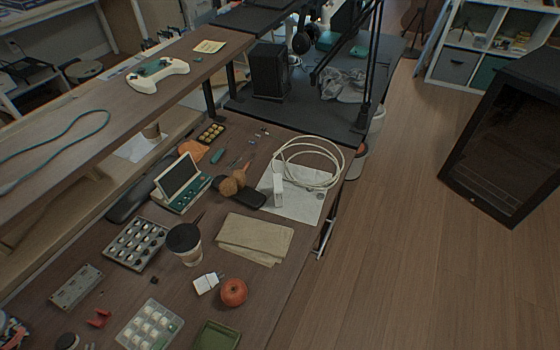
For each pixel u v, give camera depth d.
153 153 1.043
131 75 0.738
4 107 2.127
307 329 1.389
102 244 0.823
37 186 0.519
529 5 2.230
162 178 0.853
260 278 0.766
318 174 1.016
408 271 1.592
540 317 1.445
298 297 1.488
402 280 1.558
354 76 1.411
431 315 1.442
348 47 1.691
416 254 1.661
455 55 2.672
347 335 1.375
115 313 0.701
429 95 2.769
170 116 1.189
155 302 0.720
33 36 2.568
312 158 1.070
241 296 0.689
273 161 1.054
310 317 1.425
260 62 1.190
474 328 1.406
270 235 0.841
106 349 0.651
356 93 1.360
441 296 1.505
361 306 1.464
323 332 1.381
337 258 1.635
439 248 1.689
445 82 2.864
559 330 1.407
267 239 0.833
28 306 0.708
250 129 1.175
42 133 0.615
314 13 1.402
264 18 1.062
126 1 2.746
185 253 0.710
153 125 1.017
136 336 0.659
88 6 2.892
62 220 0.849
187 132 1.161
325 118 1.234
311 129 1.183
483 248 1.695
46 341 0.659
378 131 2.040
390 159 2.176
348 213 1.841
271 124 1.199
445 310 1.459
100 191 0.923
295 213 0.904
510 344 1.362
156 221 0.877
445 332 1.391
